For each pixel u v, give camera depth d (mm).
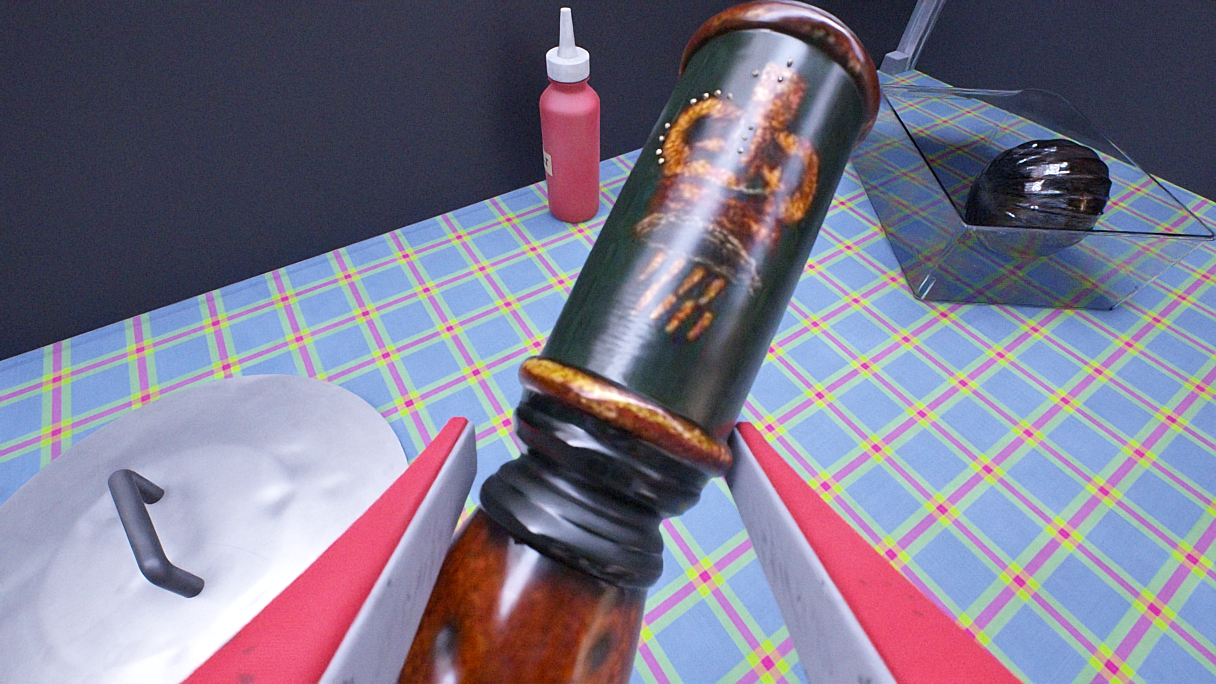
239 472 357
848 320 499
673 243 79
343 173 493
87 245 418
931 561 356
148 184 414
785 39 86
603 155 658
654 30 577
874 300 517
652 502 77
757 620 329
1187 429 430
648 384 75
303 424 391
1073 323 505
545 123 496
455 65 483
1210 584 351
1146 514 382
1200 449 419
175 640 292
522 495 77
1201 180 646
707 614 331
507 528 75
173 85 381
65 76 348
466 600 72
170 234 446
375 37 432
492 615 70
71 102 358
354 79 445
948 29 807
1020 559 358
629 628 78
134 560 316
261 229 485
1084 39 682
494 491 80
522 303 500
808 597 59
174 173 418
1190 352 485
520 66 519
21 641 292
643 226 82
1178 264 566
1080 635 329
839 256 559
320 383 424
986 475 398
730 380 81
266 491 349
